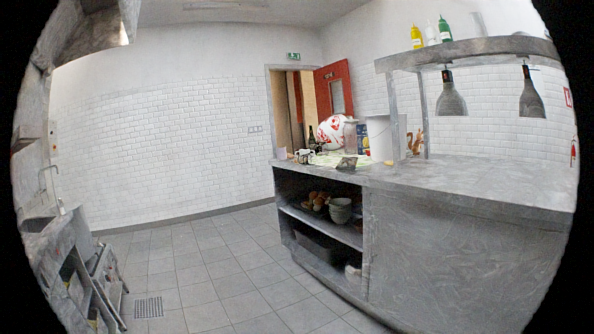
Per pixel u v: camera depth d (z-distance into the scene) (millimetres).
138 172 2764
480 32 613
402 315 883
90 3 907
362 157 1541
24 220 403
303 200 1985
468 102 1989
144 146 2787
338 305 1350
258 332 1148
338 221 1461
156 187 2907
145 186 2824
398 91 2828
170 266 1917
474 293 555
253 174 3604
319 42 3994
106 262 1120
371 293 1078
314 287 1590
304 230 2038
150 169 2851
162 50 2753
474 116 1956
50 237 427
